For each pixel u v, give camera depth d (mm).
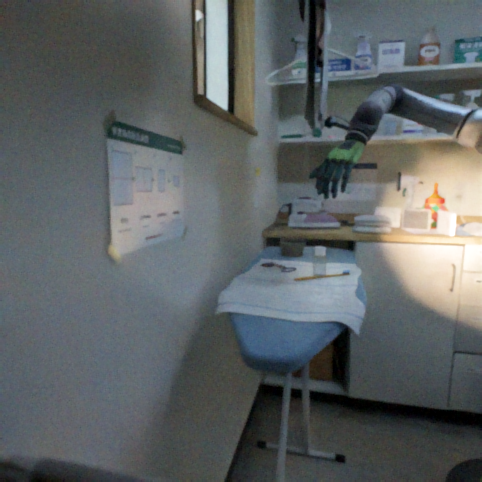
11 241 406
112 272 597
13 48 398
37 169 437
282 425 1174
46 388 466
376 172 2150
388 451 1578
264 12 1698
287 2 2126
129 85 623
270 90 1934
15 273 413
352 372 1801
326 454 1527
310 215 1856
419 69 1815
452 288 1598
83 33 506
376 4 2019
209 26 1270
